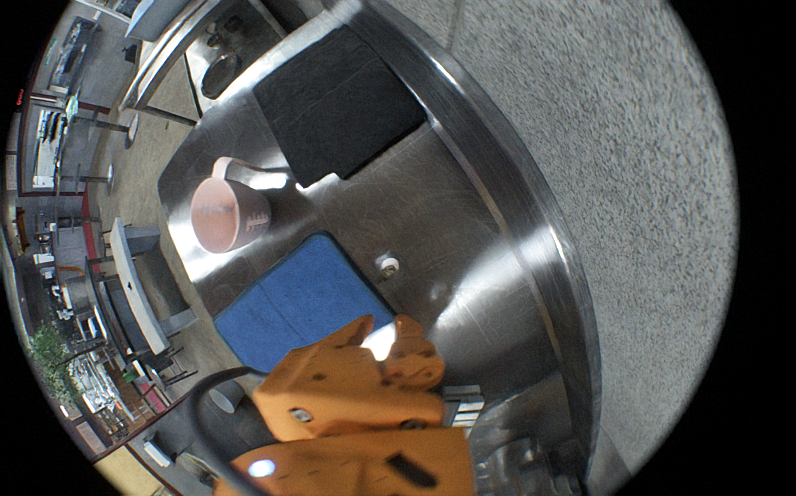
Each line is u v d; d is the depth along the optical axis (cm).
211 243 23.9
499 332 24.5
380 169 26.3
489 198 23.7
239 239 22.2
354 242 27.3
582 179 10.3
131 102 35.7
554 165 12.7
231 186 21.4
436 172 25.2
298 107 26.2
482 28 9.9
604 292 11.6
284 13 92.5
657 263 5.1
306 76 25.9
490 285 24.6
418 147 25.4
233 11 71.2
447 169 25.0
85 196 224.3
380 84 24.0
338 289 27.3
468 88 14.8
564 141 10.3
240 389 136.5
